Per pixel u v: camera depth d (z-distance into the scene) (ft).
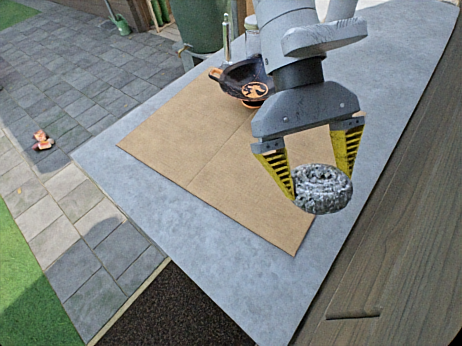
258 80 1.941
